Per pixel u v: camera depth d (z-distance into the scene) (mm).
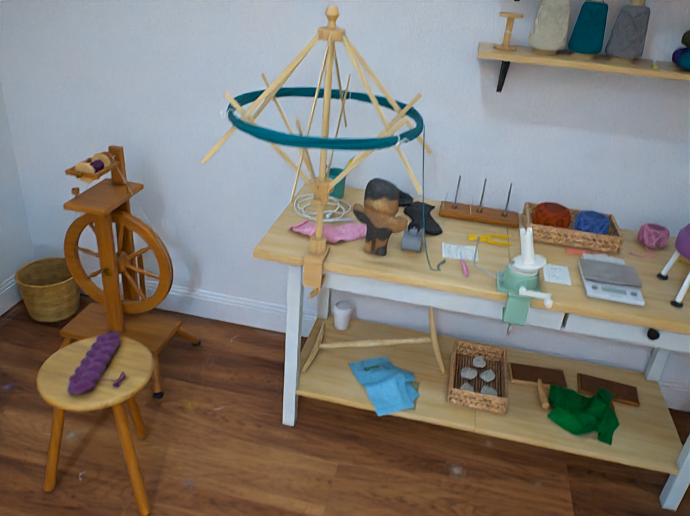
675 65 1801
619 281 1691
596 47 1764
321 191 1624
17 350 2423
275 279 2556
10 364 2346
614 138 1995
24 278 2629
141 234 2130
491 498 1944
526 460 2099
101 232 2091
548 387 2187
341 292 2512
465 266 1744
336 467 2011
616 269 1754
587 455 1931
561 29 1764
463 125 2086
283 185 2345
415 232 1822
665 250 1963
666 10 1798
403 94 2083
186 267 2632
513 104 2017
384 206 1691
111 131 2405
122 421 1667
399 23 1981
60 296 2553
